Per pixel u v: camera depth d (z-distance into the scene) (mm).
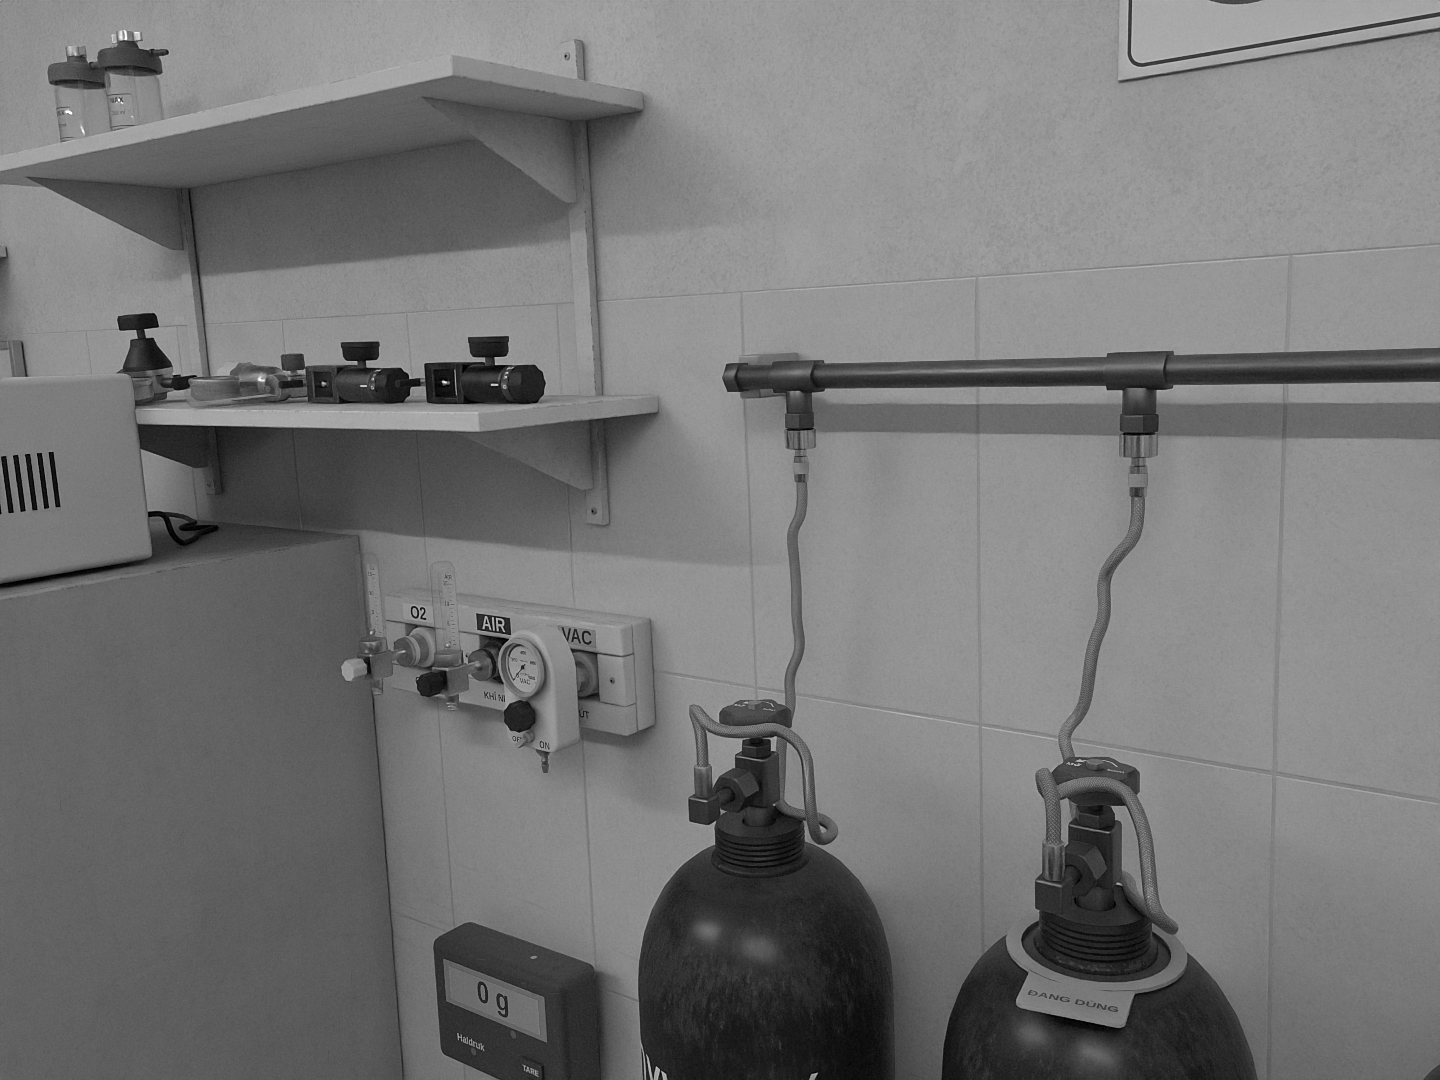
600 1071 1493
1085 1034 878
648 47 1266
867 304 1162
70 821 1385
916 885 1227
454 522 1546
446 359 1510
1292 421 962
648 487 1352
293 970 1623
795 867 1098
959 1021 955
